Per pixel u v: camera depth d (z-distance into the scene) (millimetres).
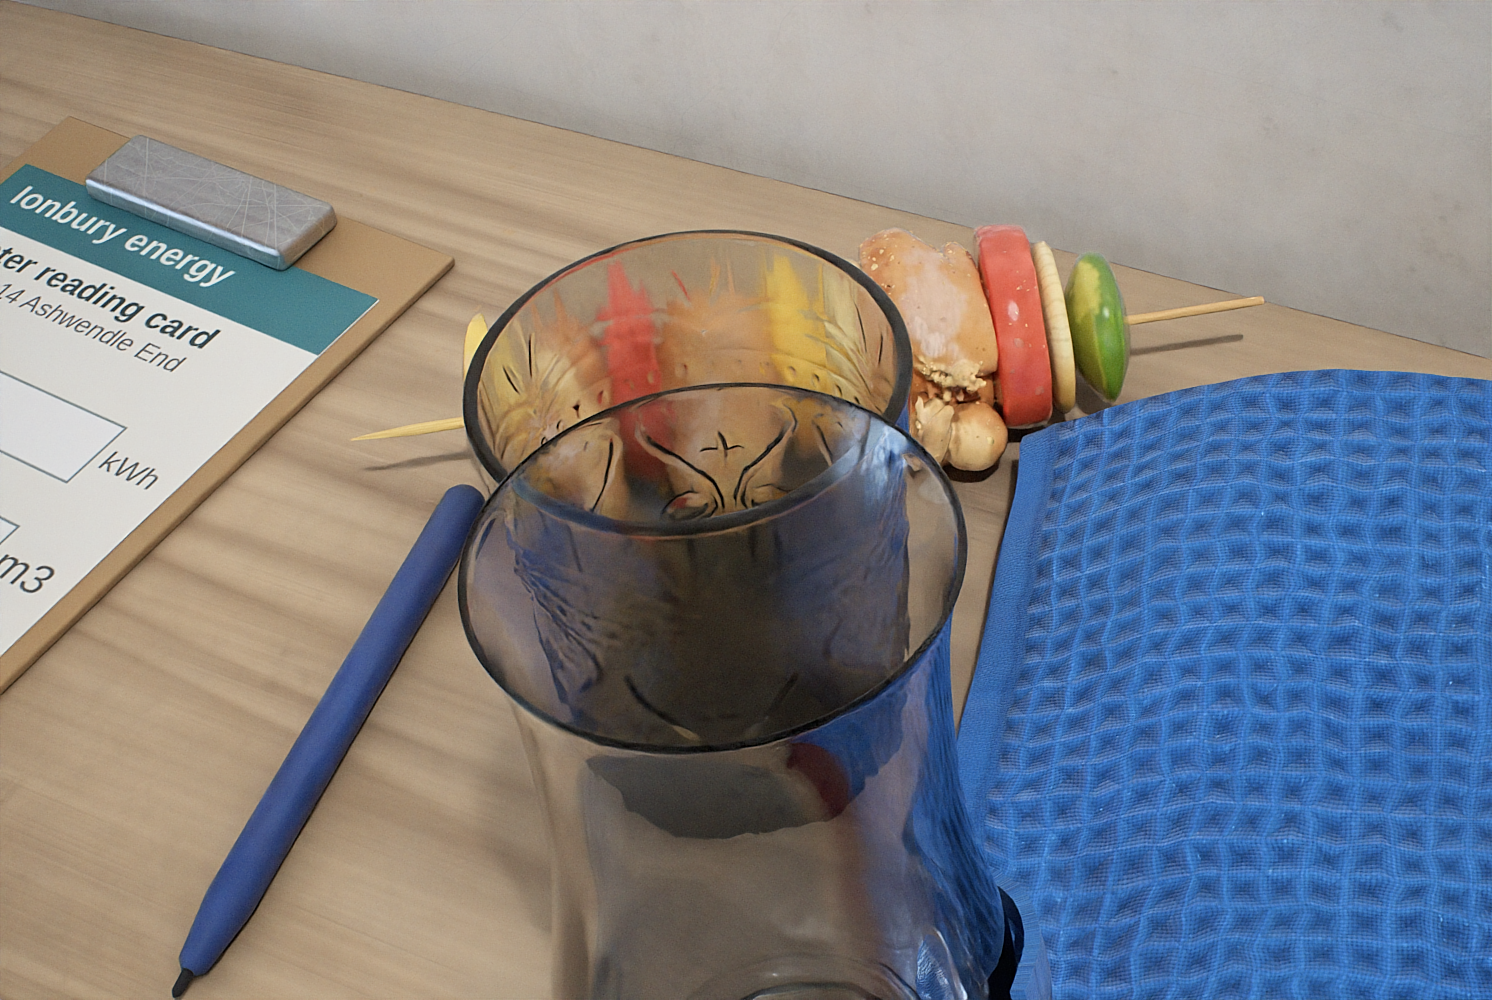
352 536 618
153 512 626
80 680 595
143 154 711
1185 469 552
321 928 540
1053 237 686
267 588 609
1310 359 626
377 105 734
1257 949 465
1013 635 547
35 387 661
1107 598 539
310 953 536
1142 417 573
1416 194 623
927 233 672
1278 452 546
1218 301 643
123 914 547
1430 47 594
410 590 590
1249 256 660
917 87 674
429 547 598
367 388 653
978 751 524
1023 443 589
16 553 620
